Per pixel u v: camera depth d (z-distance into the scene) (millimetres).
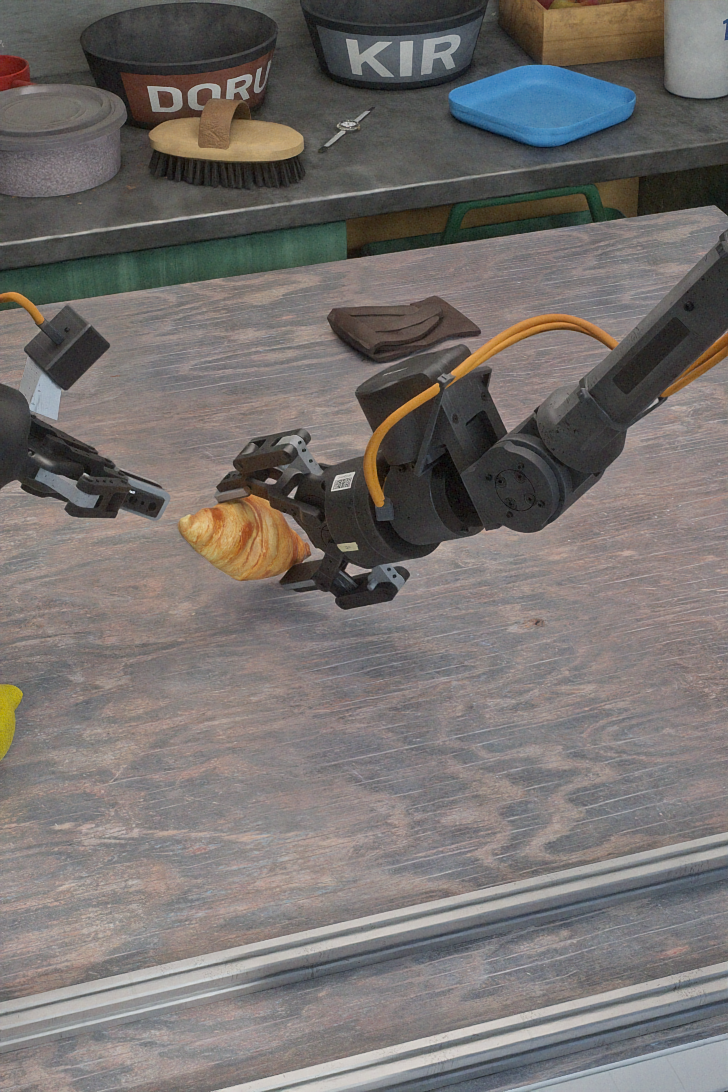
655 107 2105
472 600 1351
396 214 2480
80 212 1889
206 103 1923
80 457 1197
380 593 1273
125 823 1155
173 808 1166
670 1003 992
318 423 1580
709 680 1263
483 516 1123
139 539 1432
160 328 1743
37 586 1381
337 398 1617
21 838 1145
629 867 1085
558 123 2065
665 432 1552
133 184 1950
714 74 2101
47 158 1900
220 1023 1014
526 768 1189
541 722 1229
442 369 1122
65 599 1365
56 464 1167
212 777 1190
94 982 1015
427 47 2136
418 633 1318
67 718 1246
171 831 1147
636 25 2227
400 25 2109
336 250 1954
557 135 1993
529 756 1200
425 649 1301
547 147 2009
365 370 1660
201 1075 984
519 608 1341
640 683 1262
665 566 1382
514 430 1108
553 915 1070
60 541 1433
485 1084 974
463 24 2144
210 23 2202
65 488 1164
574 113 2091
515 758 1198
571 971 1040
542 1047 983
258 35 2164
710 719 1227
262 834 1143
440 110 2115
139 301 1794
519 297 1780
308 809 1161
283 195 1913
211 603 1356
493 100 2133
